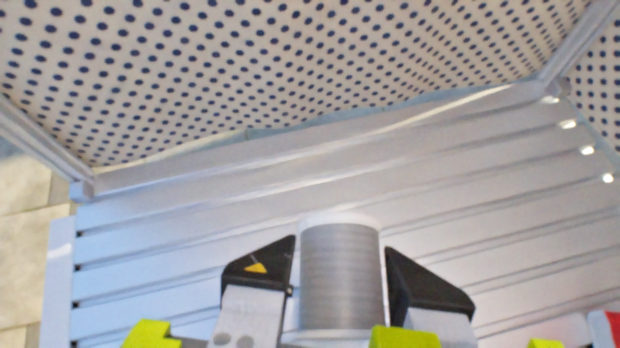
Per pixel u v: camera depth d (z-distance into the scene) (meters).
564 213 0.374
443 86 0.449
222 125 0.424
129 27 0.283
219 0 0.279
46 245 1.215
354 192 0.395
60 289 0.362
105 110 0.343
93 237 0.383
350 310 0.173
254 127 0.436
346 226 0.192
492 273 0.349
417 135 0.425
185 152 1.362
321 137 0.429
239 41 0.316
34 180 1.334
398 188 0.395
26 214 1.271
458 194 0.389
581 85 0.417
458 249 0.374
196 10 0.285
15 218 1.266
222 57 0.332
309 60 0.354
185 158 0.423
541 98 0.444
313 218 0.198
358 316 0.172
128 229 0.386
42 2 0.243
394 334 0.120
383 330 0.121
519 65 0.429
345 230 0.191
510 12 0.354
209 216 0.389
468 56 0.405
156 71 0.328
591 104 0.413
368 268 0.186
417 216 0.379
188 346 0.135
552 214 0.374
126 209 0.397
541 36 0.391
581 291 0.338
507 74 0.441
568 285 0.341
